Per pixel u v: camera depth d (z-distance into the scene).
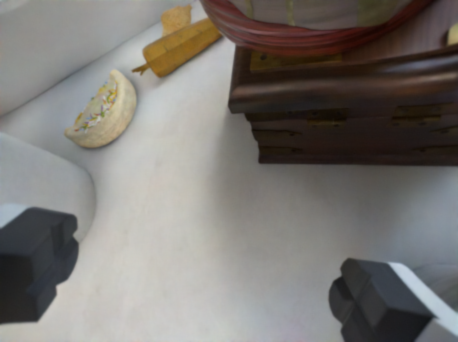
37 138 0.313
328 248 0.183
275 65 0.119
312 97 0.119
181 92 0.265
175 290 0.207
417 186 0.177
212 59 0.266
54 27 0.274
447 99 0.108
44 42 0.284
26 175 0.190
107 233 0.242
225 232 0.208
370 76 0.108
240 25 0.111
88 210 0.243
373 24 0.099
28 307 0.051
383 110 0.129
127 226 0.238
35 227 0.052
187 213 0.223
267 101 0.126
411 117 0.129
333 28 0.098
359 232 0.180
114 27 0.295
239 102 0.130
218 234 0.210
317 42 0.105
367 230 0.179
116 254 0.232
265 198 0.207
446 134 0.142
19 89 0.321
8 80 0.308
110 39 0.306
